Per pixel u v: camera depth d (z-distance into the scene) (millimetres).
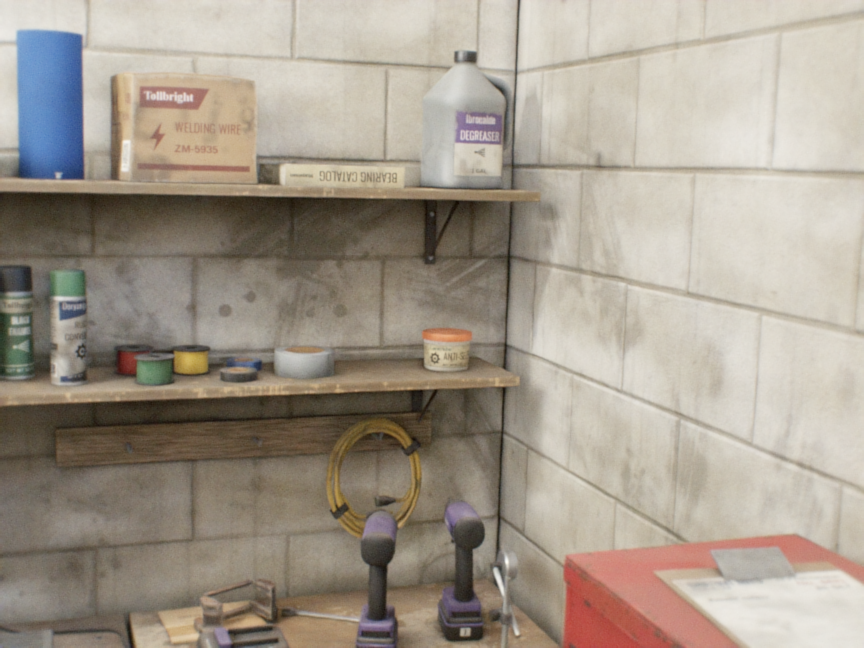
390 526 2185
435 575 2618
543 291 2394
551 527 2375
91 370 2267
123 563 2382
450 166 2279
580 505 2244
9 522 2294
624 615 1253
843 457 1504
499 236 2551
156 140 2056
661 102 1927
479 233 2535
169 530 2402
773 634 1158
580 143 2218
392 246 2474
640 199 2002
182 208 2319
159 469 2377
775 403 1642
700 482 1832
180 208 2317
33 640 2018
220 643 2072
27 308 2148
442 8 2435
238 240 2364
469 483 2613
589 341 2196
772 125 1641
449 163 2279
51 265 2251
